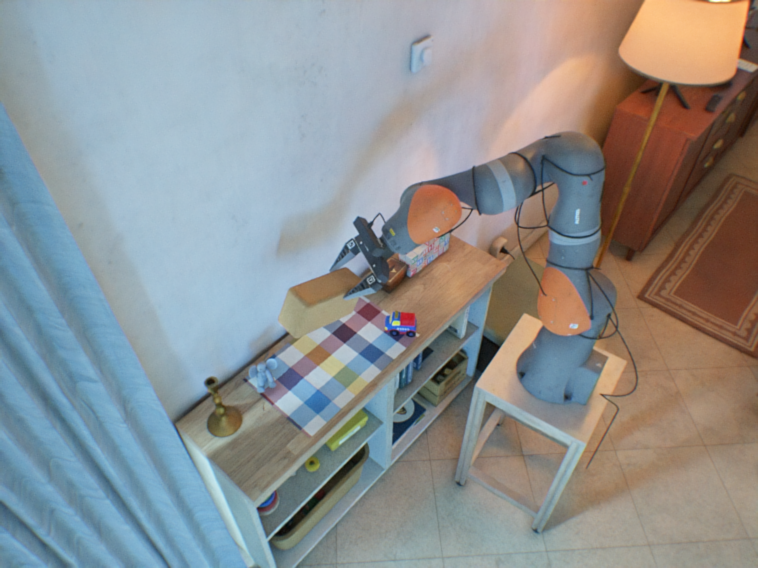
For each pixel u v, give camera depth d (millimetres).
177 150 1273
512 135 2543
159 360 1552
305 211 1713
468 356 2630
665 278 3257
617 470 2483
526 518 2341
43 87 1002
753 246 3445
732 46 2038
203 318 1603
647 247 3448
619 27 2875
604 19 2687
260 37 1293
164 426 1441
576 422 1841
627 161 2996
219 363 1756
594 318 1642
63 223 974
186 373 1662
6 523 1197
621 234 3256
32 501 1247
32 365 1091
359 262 2087
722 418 2657
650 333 2999
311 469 2002
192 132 1280
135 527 1545
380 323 1969
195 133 1287
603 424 2635
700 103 2907
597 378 1799
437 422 2641
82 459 1270
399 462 2507
